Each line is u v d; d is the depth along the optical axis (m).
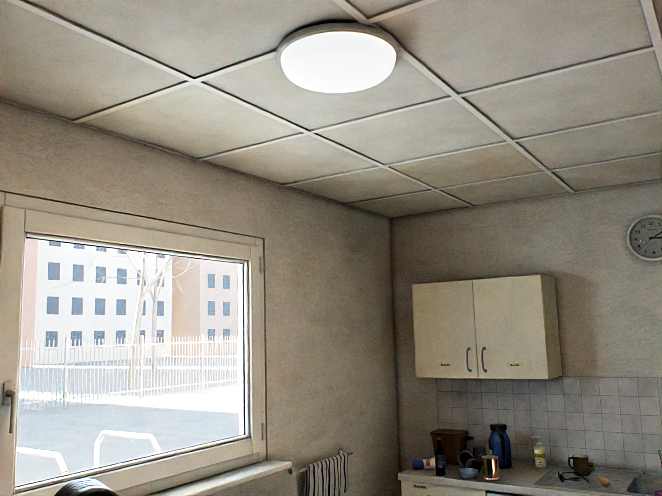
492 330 3.534
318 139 2.549
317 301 3.474
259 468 2.802
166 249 2.580
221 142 2.551
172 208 2.622
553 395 3.613
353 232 3.892
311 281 3.444
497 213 3.921
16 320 1.991
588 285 3.579
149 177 2.532
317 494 3.154
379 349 4.023
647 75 1.997
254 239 3.072
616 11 1.585
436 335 3.718
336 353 3.585
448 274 4.059
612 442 3.417
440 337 3.703
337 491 3.299
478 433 3.832
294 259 3.329
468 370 3.557
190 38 1.661
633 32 1.701
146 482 2.355
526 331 3.428
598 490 2.953
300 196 3.437
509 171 3.154
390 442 4.022
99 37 1.625
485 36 1.699
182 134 2.437
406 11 1.539
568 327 3.615
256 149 2.660
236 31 1.630
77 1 1.464
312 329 3.405
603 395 3.467
